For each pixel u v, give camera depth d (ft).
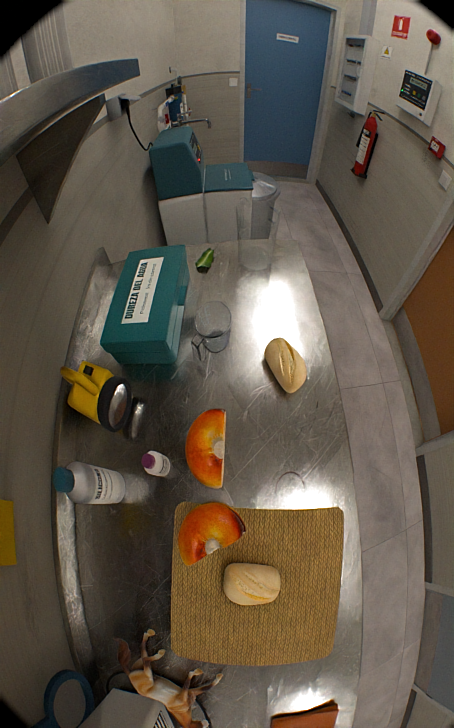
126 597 0.921
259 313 1.581
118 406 1.239
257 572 0.924
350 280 5.601
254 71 4.000
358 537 1.066
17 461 0.713
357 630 0.836
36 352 0.946
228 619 0.909
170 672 0.744
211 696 0.685
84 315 1.408
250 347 1.486
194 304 1.608
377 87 2.445
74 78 0.208
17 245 0.683
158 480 1.190
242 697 0.687
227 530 0.959
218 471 1.078
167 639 0.843
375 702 1.682
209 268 1.737
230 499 1.166
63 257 1.155
